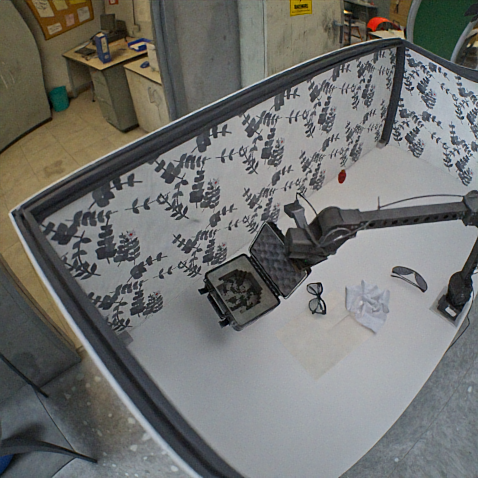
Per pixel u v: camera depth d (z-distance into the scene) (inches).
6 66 113.91
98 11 140.71
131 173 33.36
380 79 59.11
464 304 43.93
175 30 46.83
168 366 44.04
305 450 36.28
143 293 44.93
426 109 62.59
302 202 63.42
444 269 51.76
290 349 44.79
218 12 49.53
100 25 137.90
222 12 49.99
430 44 93.72
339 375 42.16
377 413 38.40
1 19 108.12
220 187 44.18
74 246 33.20
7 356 56.97
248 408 40.12
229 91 60.96
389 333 45.46
